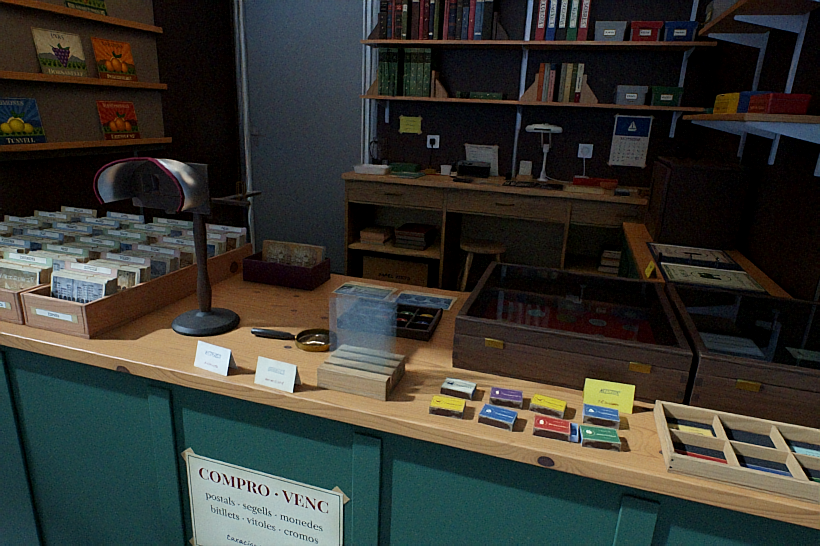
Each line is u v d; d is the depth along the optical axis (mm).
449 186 3114
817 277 1420
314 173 3949
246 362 949
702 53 3012
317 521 941
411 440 836
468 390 860
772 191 1824
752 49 2271
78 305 995
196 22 3514
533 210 3033
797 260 1556
